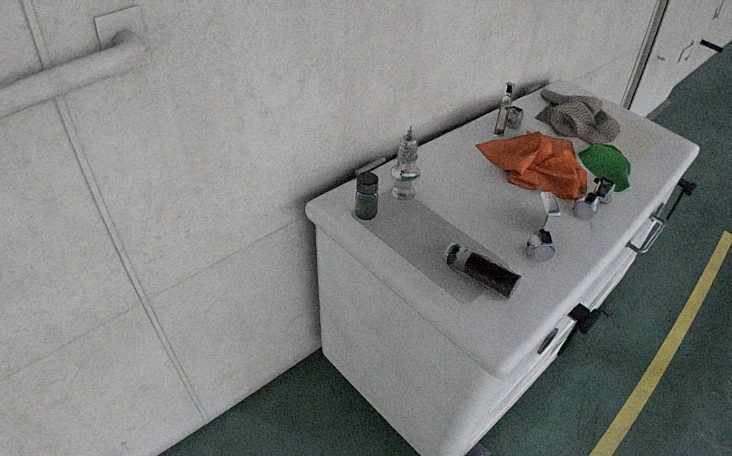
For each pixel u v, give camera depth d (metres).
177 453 1.083
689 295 1.499
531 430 1.152
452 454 0.934
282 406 1.197
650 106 2.458
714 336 1.363
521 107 1.204
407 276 0.751
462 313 0.697
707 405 1.178
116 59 0.466
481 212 0.874
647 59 1.973
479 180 0.950
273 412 1.183
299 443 1.123
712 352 1.316
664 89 2.520
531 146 0.990
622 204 0.908
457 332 0.679
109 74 0.470
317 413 1.186
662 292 1.511
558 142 1.073
